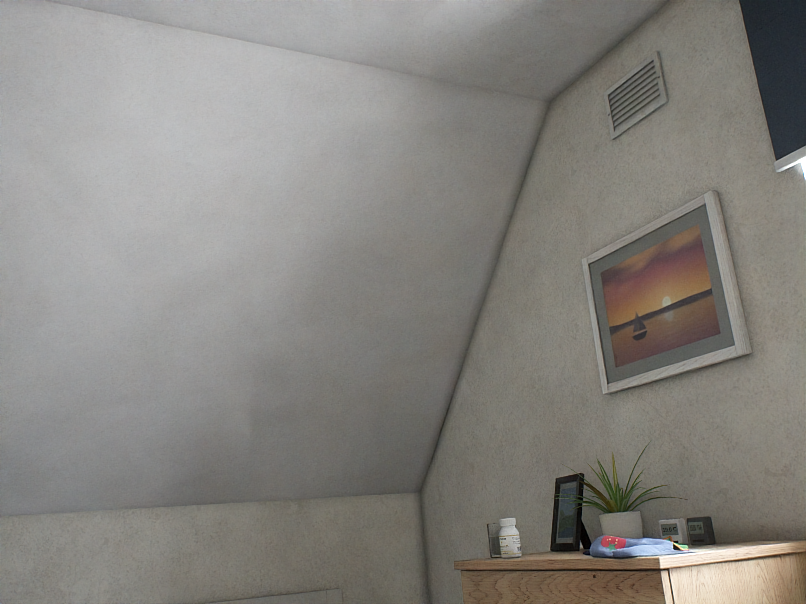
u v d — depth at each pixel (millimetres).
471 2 2152
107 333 2504
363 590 3143
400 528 3288
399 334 2932
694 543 1898
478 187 2753
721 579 1569
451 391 3164
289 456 3016
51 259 2328
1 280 2304
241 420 2854
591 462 2398
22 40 2034
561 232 2595
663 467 2134
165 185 2348
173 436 2780
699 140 2085
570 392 2507
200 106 2276
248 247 2541
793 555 1672
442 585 3163
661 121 2214
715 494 1973
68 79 2117
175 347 2616
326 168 2511
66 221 2292
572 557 1797
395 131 2538
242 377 2768
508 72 2498
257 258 2572
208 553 2931
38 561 2686
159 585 2827
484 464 2935
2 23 2000
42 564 2688
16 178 2187
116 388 2608
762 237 1891
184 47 2185
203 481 2922
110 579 2765
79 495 2753
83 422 2623
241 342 2700
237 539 2991
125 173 2289
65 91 2128
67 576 2710
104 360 2544
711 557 1559
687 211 2076
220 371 2724
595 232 2442
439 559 3196
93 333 2486
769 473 1837
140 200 2342
